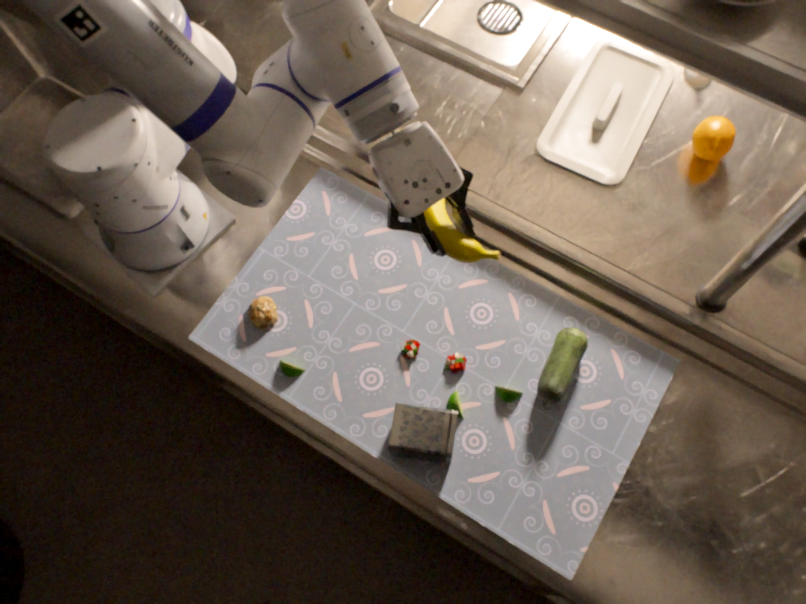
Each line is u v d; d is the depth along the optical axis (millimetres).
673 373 1171
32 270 2228
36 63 1669
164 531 1916
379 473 1120
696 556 1063
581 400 1156
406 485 1112
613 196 1249
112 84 1071
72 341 2133
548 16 1620
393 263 1258
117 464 1988
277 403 1166
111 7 733
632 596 1044
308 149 1350
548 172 1271
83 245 1286
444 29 1610
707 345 1173
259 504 1939
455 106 1330
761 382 1147
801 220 875
